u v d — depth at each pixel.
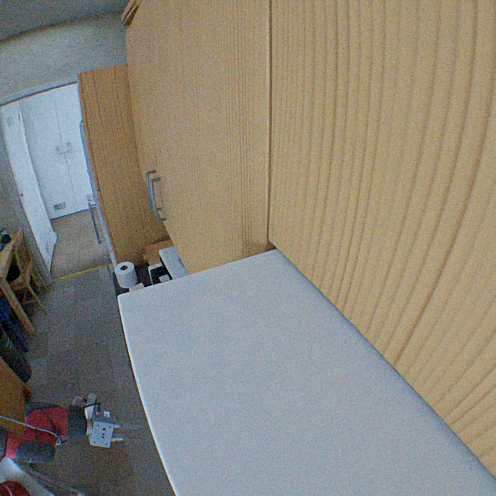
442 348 0.114
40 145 3.480
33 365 1.929
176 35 0.362
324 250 0.193
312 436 0.127
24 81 1.757
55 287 2.780
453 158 0.092
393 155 0.121
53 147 3.599
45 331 2.260
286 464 0.115
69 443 1.432
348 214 0.162
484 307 0.090
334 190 0.168
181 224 0.647
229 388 0.154
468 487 0.080
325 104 0.151
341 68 0.130
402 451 0.111
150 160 0.905
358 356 0.168
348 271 0.175
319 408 0.141
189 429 0.132
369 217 0.147
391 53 0.099
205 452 0.121
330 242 0.185
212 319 0.200
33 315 2.412
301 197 0.202
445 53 0.076
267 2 0.162
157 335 0.187
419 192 0.113
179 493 0.101
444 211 0.103
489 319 0.088
